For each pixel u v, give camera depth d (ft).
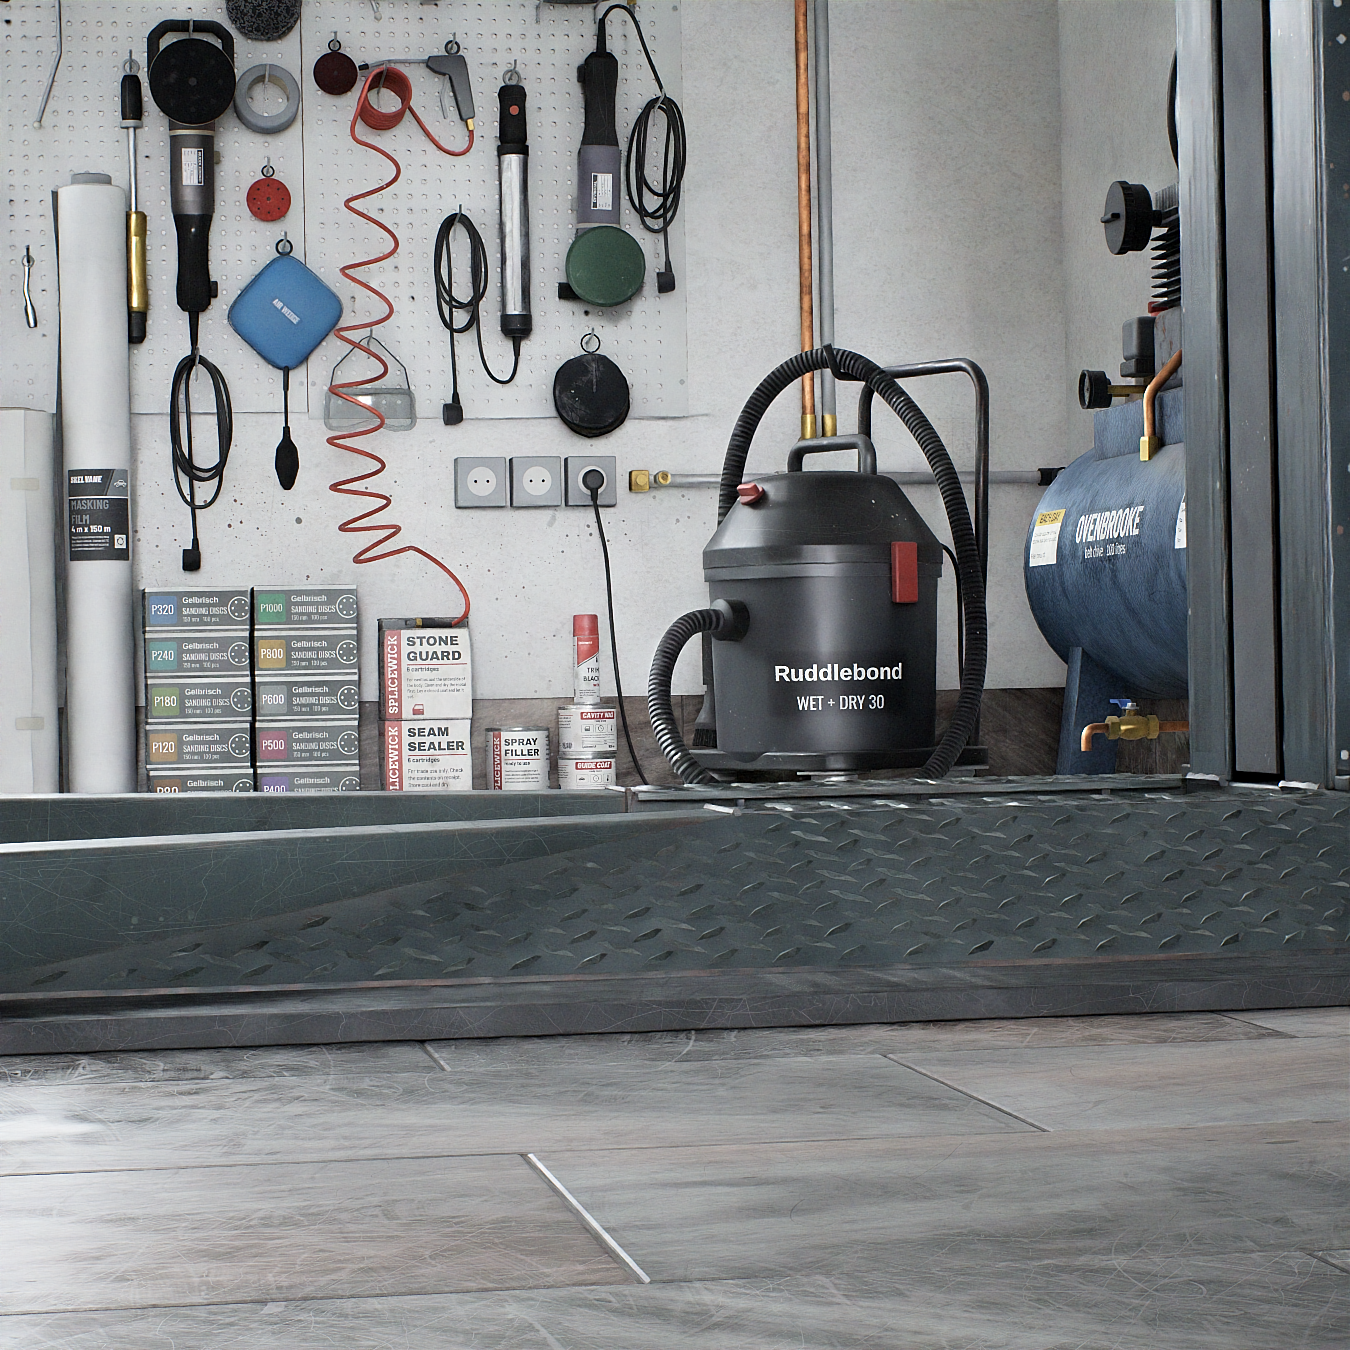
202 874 7.557
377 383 19.193
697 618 15.751
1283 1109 5.529
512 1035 6.838
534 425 19.410
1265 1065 6.135
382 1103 5.826
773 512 15.880
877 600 15.781
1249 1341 3.648
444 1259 4.255
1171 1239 4.302
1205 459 10.138
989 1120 5.465
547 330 19.354
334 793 10.569
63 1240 4.457
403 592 19.284
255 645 18.522
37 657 18.370
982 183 19.850
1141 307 18.480
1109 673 15.266
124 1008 6.913
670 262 19.394
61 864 7.352
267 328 18.950
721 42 19.595
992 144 19.860
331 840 7.756
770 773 19.601
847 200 19.716
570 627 19.442
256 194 18.959
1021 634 19.883
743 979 7.298
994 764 19.821
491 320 19.301
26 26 18.874
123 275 18.591
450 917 7.663
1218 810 8.589
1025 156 19.893
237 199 19.065
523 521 19.398
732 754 16.026
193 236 18.827
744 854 8.156
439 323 19.252
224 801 10.524
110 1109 5.813
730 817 8.426
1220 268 10.012
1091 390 15.463
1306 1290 3.937
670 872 8.000
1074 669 15.328
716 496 19.584
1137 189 14.746
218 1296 4.030
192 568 18.929
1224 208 10.305
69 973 7.276
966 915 7.784
